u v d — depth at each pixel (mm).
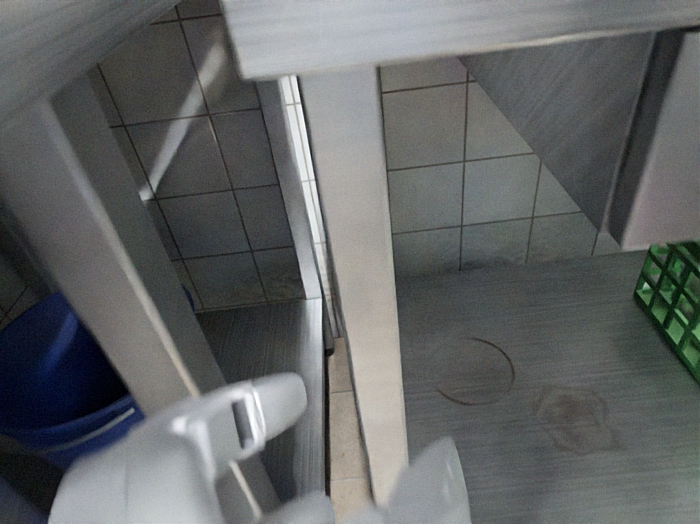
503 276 999
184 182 889
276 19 175
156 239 236
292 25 177
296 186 840
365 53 184
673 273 791
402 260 1037
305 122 223
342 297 293
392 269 283
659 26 185
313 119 221
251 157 865
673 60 206
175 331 245
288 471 709
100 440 557
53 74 135
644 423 709
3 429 519
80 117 182
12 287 942
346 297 293
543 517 622
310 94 214
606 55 254
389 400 362
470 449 706
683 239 265
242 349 914
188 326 263
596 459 674
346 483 888
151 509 96
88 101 189
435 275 1025
